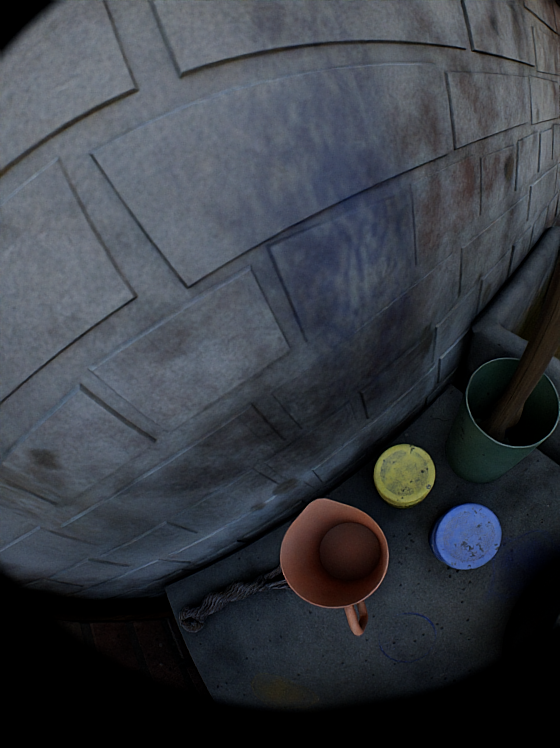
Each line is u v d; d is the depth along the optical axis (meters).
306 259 0.156
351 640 0.182
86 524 0.146
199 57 0.076
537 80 0.213
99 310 0.104
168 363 0.136
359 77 0.114
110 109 0.071
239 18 0.073
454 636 0.149
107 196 0.088
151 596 0.291
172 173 0.097
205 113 0.091
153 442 0.152
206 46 0.075
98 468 0.134
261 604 0.241
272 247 0.140
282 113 0.107
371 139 0.139
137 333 0.121
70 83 0.055
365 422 0.313
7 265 0.070
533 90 0.217
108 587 0.209
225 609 0.238
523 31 0.157
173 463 0.170
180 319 0.129
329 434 0.271
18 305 0.079
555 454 0.276
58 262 0.085
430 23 0.112
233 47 0.080
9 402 0.088
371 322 0.220
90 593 0.195
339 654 0.169
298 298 0.165
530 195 0.326
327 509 0.274
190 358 0.142
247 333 0.156
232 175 0.111
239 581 0.259
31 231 0.073
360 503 0.331
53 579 0.144
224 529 0.266
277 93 0.101
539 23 0.167
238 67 0.088
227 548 0.304
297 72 0.101
